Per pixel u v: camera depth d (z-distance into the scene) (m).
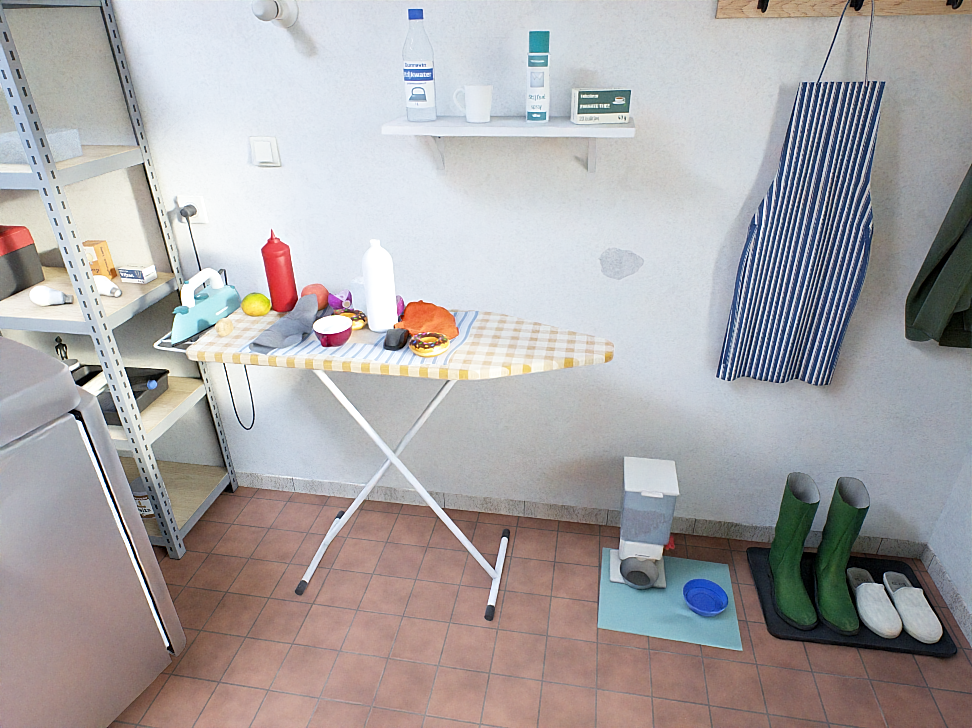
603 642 1.865
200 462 2.510
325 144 1.806
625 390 2.024
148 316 2.207
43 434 1.326
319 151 1.819
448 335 1.676
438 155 1.727
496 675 1.776
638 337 1.928
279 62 1.718
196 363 2.272
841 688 1.726
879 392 1.880
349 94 1.728
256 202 1.929
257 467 2.470
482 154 1.744
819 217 1.605
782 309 1.764
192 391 2.197
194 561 2.173
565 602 1.996
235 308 1.891
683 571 2.097
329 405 2.260
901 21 1.440
